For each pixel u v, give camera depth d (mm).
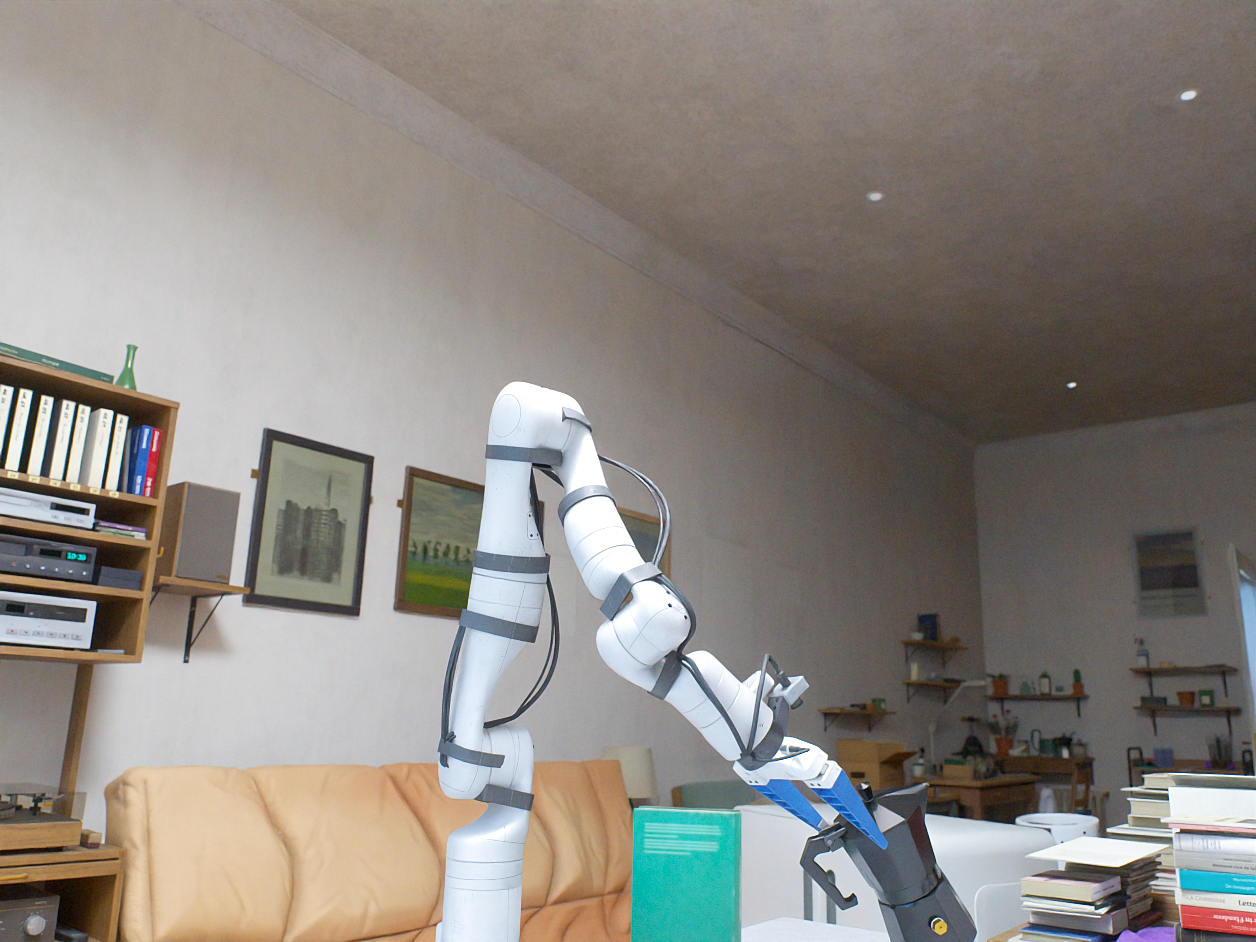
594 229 4742
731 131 4075
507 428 1184
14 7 2771
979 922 2075
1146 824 2059
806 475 6126
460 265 4035
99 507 2548
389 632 3502
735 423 5551
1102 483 7850
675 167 4354
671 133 4101
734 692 1062
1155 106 3814
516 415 1178
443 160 4042
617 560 1079
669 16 3412
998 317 5843
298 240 3432
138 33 3062
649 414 4919
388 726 3441
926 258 5134
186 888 2300
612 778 3710
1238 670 6974
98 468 2413
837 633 6155
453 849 1144
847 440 6657
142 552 2506
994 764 7910
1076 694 7503
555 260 4516
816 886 2399
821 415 6404
